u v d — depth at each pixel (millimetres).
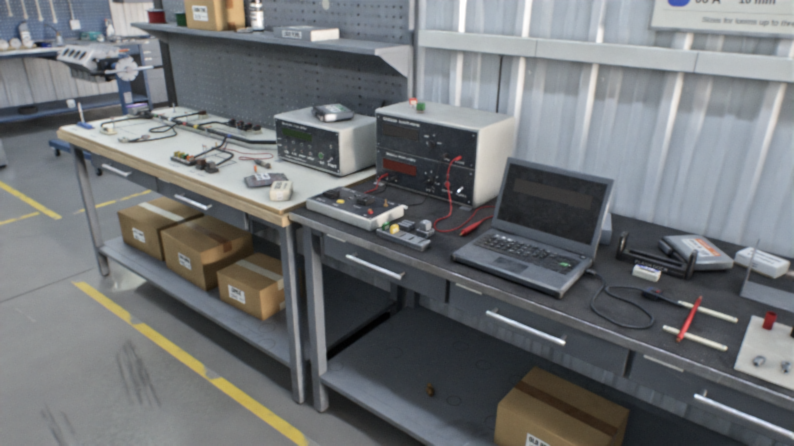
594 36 1774
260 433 2143
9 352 2583
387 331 2437
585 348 1362
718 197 1714
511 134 1998
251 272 2587
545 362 2254
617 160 1873
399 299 2684
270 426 2178
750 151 1604
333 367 2206
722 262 1509
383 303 2648
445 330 2450
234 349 2626
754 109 1583
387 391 2082
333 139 2160
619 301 1381
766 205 1640
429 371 2192
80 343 2653
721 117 1641
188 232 2843
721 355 1185
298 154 2321
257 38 2427
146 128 2893
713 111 1649
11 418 2199
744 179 1636
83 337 2697
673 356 1190
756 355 1177
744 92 1584
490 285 1446
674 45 1641
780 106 1542
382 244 1661
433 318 2536
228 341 2683
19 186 4609
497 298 1440
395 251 1626
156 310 2924
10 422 2179
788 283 1476
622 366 1314
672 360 1194
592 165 1933
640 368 1286
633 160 1838
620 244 1565
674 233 1762
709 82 1627
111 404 2278
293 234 1986
